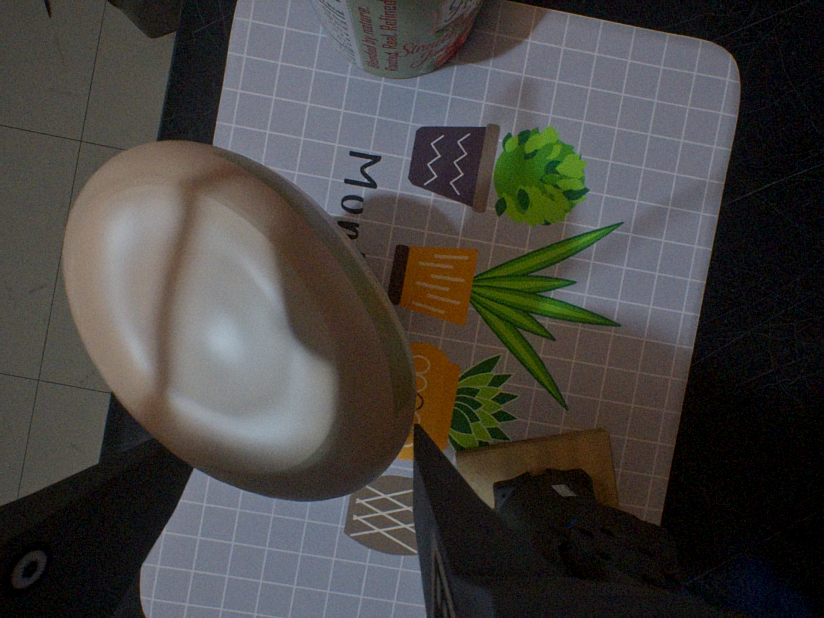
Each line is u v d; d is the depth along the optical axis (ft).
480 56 0.849
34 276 3.592
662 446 0.877
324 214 0.378
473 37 0.847
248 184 0.290
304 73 0.839
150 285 0.272
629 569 0.460
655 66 0.859
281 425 0.277
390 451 0.328
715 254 0.882
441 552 0.239
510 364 0.864
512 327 0.863
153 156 0.285
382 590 0.867
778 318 0.889
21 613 0.241
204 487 0.852
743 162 0.879
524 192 0.857
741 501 0.895
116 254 0.271
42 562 0.250
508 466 0.835
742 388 0.890
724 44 0.872
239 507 0.855
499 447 0.843
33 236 3.585
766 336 0.889
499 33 0.849
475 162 0.853
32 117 3.563
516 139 0.854
